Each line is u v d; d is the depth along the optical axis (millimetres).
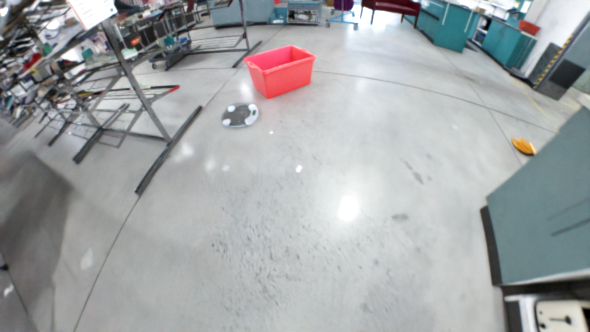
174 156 1330
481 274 653
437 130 1346
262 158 1265
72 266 764
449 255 764
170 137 1470
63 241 867
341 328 640
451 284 669
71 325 534
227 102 1710
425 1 2879
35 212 1007
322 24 3407
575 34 1029
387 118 1453
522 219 533
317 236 927
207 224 993
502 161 1089
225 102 1713
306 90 1749
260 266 847
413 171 1121
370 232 912
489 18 2763
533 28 1624
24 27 607
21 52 1173
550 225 379
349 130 1383
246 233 956
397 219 938
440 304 622
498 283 562
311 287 772
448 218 894
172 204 1077
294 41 2701
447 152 1196
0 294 508
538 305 359
